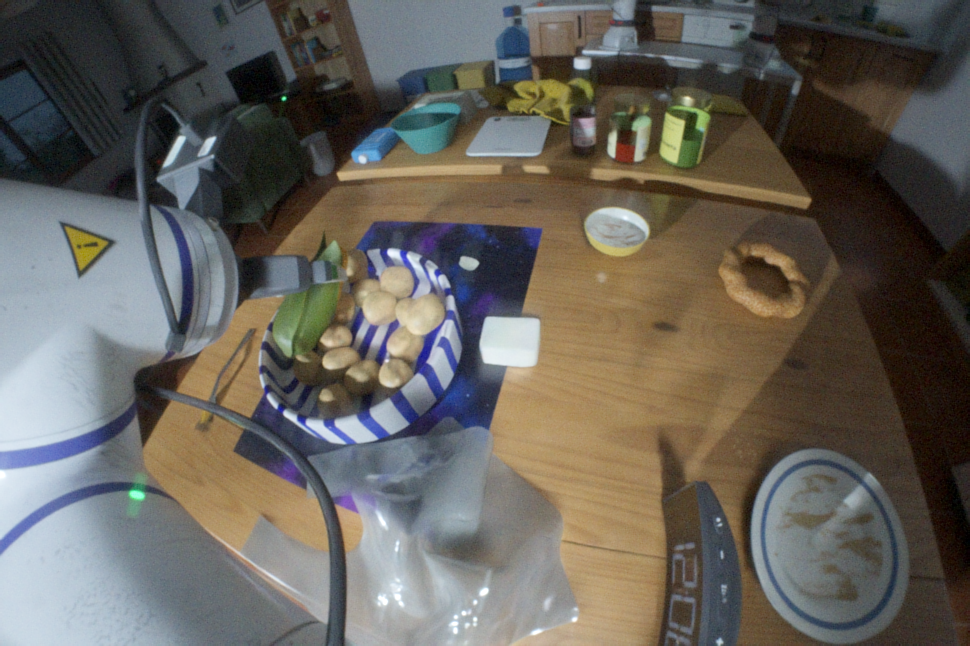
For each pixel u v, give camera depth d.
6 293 0.071
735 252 0.447
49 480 0.085
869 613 0.171
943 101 0.988
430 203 0.693
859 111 1.392
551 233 0.574
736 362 0.375
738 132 0.686
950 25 0.859
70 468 0.094
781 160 0.593
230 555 0.106
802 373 0.343
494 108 0.934
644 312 0.447
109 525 0.080
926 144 1.134
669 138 0.581
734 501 0.285
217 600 0.074
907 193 1.308
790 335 0.377
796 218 0.505
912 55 1.035
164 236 0.147
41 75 2.083
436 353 0.385
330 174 2.629
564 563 0.290
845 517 0.234
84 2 2.252
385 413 0.363
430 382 0.387
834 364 0.337
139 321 0.132
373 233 0.663
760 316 0.405
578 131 0.633
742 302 0.411
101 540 0.074
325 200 0.798
